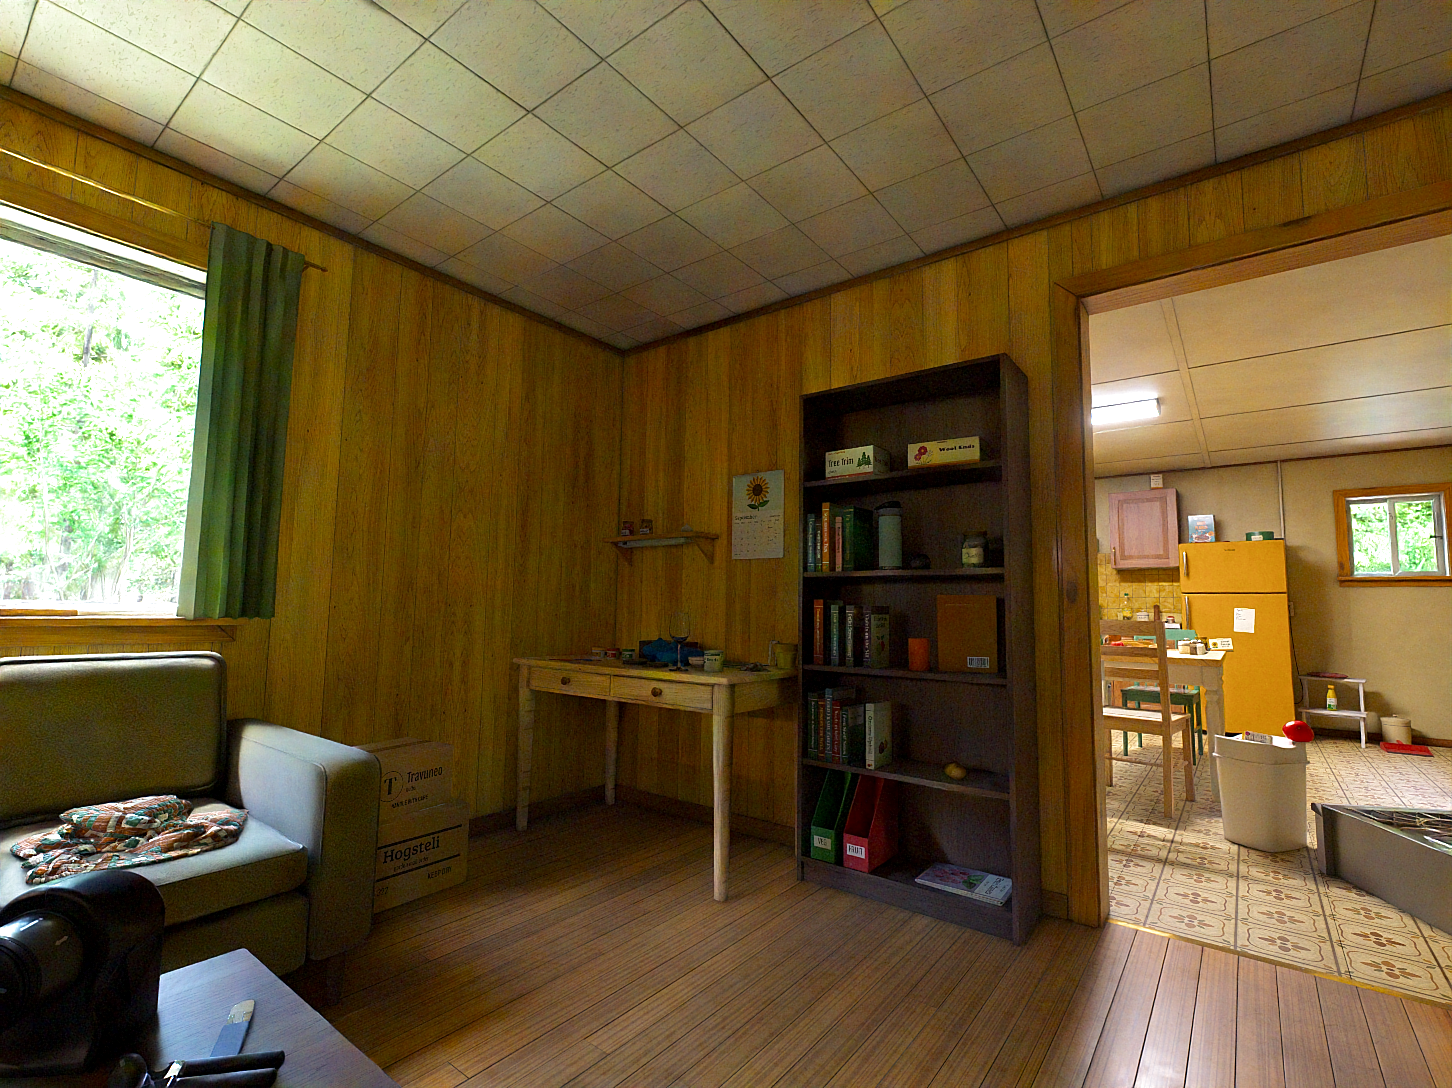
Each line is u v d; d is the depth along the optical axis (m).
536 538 3.178
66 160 1.944
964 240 2.532
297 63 1.751
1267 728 5.346
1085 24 1.598
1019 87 1.792
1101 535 6.780
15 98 1.854
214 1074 0.739
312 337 2.443
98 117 1.959
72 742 1.671
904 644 2.546
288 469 2.362
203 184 2.202
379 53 1.714
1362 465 5.642
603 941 1.977
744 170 2.148
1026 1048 1.521
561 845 2.762
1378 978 1.840
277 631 2.313
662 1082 1.393
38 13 1.614
